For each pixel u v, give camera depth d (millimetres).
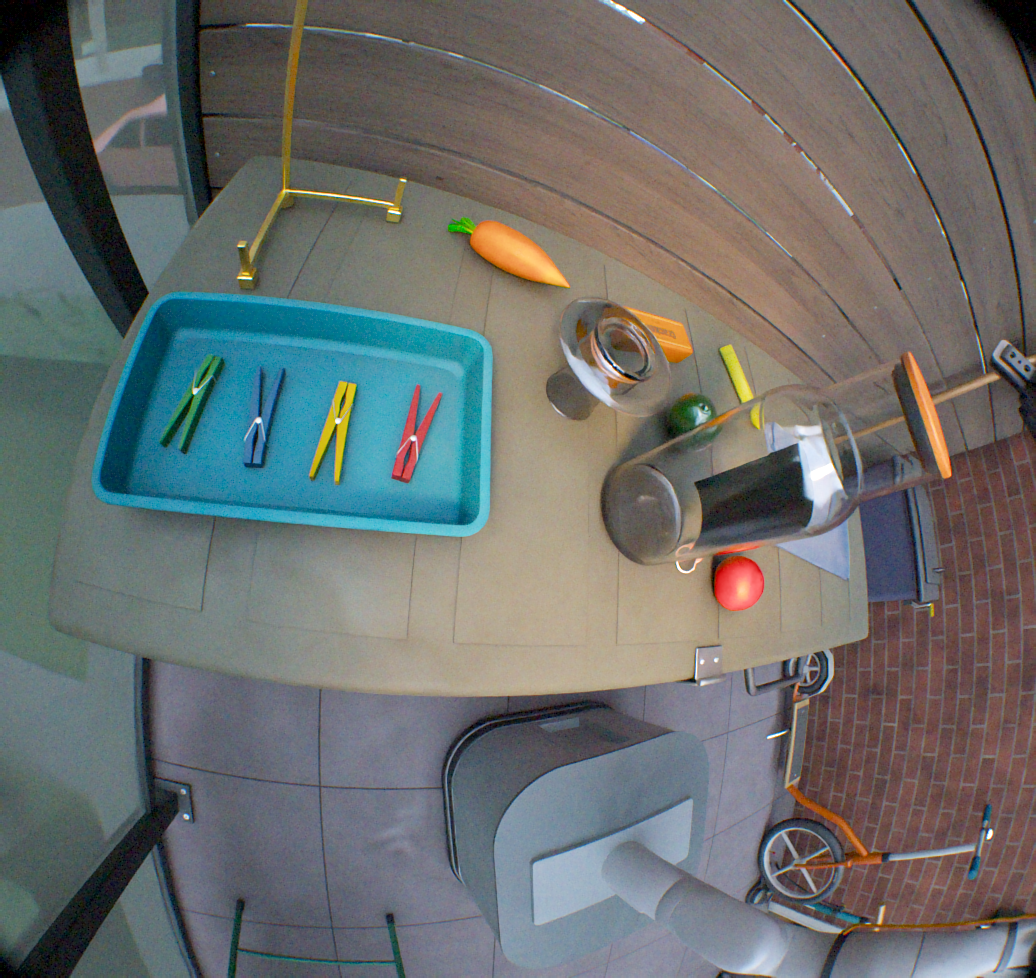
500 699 800
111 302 225
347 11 160
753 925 251
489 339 332
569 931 441
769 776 1122
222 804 502
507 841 454
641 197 403
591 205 427
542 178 392
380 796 644
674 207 408
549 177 390
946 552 882
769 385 549
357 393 270
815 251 410
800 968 181
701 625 368
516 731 699
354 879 562
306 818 568
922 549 746
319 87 243
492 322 338
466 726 756
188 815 454
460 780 631
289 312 230
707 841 944
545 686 288
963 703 687
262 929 428
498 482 306
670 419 375
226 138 270
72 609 151
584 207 434
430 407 282
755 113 247
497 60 238
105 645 162
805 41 140
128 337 198
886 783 850
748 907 282
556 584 307
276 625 218
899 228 307
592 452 353
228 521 218
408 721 710
